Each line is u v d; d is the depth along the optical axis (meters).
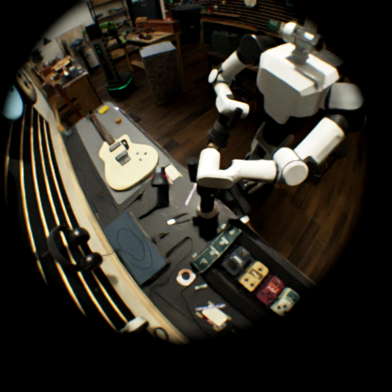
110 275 0.522
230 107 0.600
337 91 0.304
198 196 0.795
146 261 0.579
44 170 0.607
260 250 0.586
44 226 0.388
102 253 0.613
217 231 0.689
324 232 1.189
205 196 0.535
